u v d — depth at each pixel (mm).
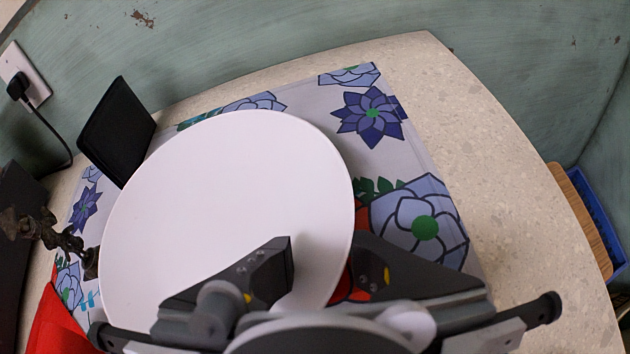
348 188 167
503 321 70
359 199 202
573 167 675
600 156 562
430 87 254
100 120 229
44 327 127
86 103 314
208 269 188
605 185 556
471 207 176
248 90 321
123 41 266
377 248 130
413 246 172
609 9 246
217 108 314
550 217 152
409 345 57
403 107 245
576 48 336
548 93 432
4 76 212
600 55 341
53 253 255
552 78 400
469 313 73
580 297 113
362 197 202
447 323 71
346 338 50
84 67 272
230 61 328
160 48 290
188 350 75
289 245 156
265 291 126
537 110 471
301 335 51
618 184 491
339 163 180
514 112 469
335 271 141
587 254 126
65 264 237
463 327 72
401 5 294
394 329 59
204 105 328
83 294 207
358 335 52
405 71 276
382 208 193
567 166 704
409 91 256
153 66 306
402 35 323
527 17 299
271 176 216
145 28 263
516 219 161
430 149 212
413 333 60
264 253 138
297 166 206
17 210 254
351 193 164
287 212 195
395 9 299
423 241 172
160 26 267
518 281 138
